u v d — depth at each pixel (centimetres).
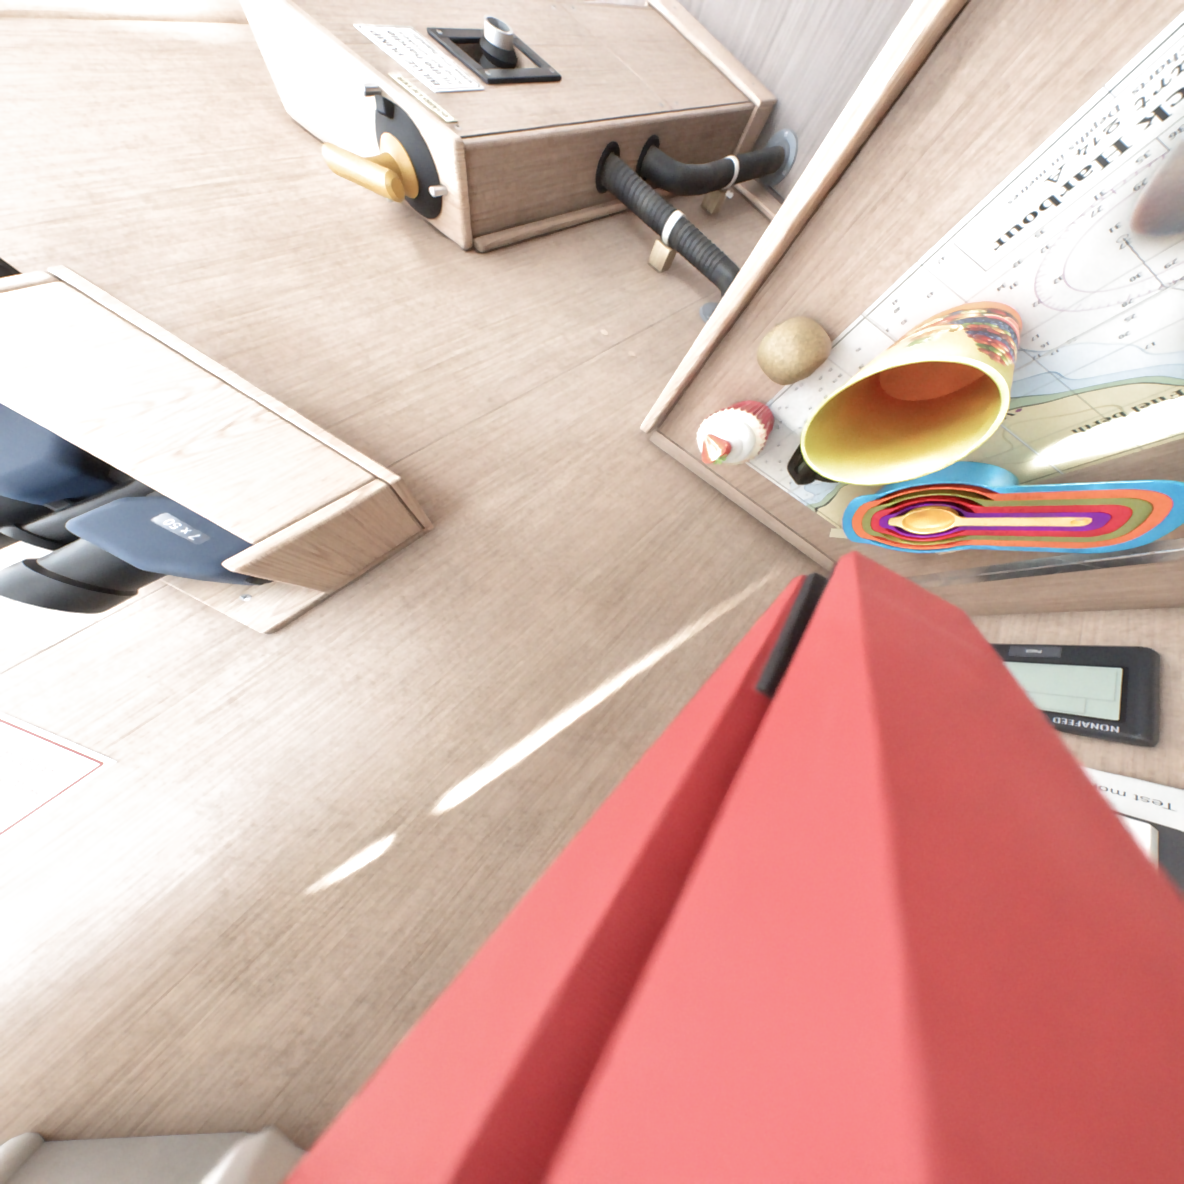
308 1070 19.6
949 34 12.6
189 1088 18.2
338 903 21.7
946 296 18.2
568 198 41.7
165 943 19.1
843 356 22.8
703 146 50.7
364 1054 20.5
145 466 16.3
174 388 17.5
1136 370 17.1
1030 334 17.9
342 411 29.3
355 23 29.7
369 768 23.9
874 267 18.6
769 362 22.1
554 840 26.4
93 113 28.9
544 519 32.8
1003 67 12.6
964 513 24.0
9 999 17.1
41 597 16.4
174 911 19.5
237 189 31.3
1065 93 12.5
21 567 16.2
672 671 33.1
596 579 33.0
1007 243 15.8
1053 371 18.6
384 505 21.0
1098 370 17.7
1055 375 18.7
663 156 44.3
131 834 19.7
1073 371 18.2
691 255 43.8
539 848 25.9
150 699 21.3
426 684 26.3
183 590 22.4
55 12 29.8
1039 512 21.5
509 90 34.0
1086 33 11.5
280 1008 19.9
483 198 34.9
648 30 46.6
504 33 32.7
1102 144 12.9
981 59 12.7
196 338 27.2
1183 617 25.0
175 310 27.2
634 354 42.0
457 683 27.0
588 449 36.5
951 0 11.5
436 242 36.9
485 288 37.4
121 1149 16.8
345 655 25.1
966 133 14.1
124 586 18.5
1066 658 27.0
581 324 40.6
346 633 25.5
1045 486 20.2
